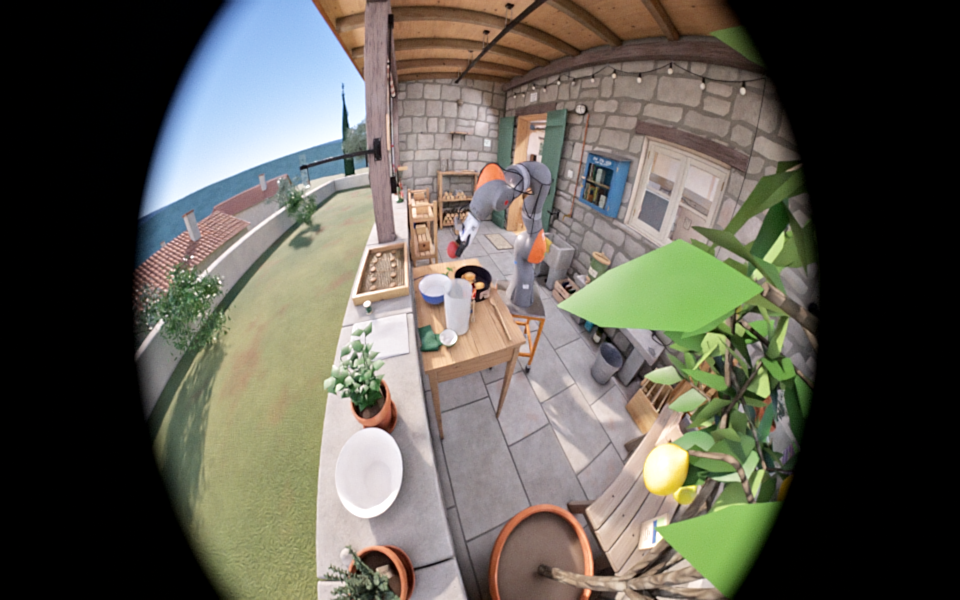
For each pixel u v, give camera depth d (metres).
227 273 1.952
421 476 0.448
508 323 1.018
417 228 2.392
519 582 0.467
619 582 0.176
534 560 0.527
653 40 0.723
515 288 1.402
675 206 1.152
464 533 0.829
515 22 1.010
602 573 0.572
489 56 2.090
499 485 1.042
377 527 0.331
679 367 0.241
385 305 0.942
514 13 1.097
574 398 1.511
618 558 0.422
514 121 3.255
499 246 3.623
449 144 3.518
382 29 0.706
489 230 4.238
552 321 2.227
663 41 0.614
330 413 0.515
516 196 0.816
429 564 0.299
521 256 1.297
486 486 1.035
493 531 0.844
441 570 0.289
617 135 1.481
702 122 0.642
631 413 1.338
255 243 2.857
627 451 1.124
